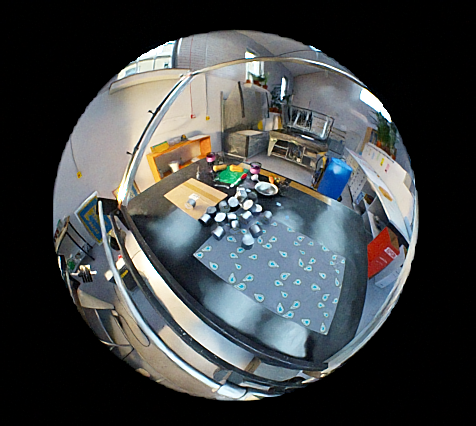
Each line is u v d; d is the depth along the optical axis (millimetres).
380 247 822
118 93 650
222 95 2288
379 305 642
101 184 1262
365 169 1914
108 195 1458
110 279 718
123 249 489
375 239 990
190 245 606
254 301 432
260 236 653
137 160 632
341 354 116
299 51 1427
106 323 515
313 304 396
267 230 680
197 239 632
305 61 199
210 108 2359
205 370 547
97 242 1307
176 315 959
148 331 186
